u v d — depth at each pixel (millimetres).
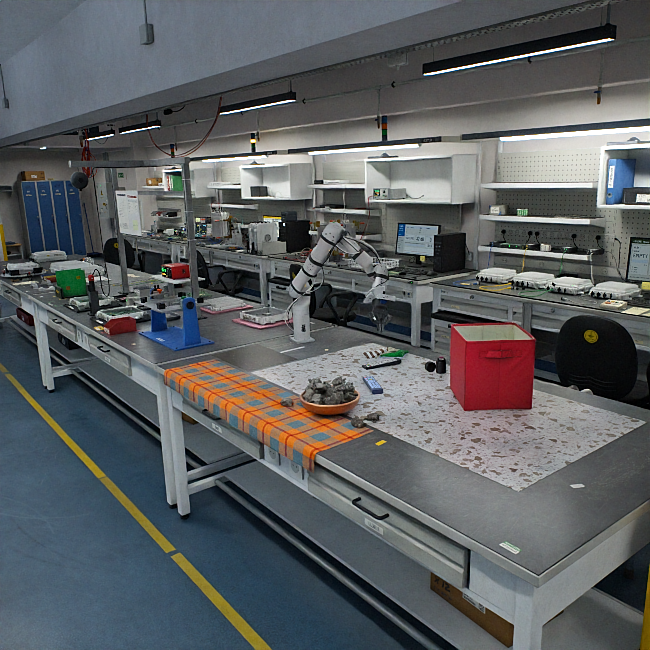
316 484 2136
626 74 4367
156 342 3532
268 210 8472
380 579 2453
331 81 6859
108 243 9246
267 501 3065
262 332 3695
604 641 2100
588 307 4120
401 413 2390
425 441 2136
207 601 2637
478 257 5853
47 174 13841
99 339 3883
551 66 4798
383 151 6614
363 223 6314
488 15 2309
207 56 3497
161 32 3893
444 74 5553
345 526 2829
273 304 7124
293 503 3040
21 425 4608
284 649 2358
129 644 2405
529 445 2083
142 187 11580
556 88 4796
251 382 2800
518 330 2529
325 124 7298
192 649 2371
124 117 5597
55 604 2645
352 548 2661
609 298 4335
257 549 2995
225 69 3369
